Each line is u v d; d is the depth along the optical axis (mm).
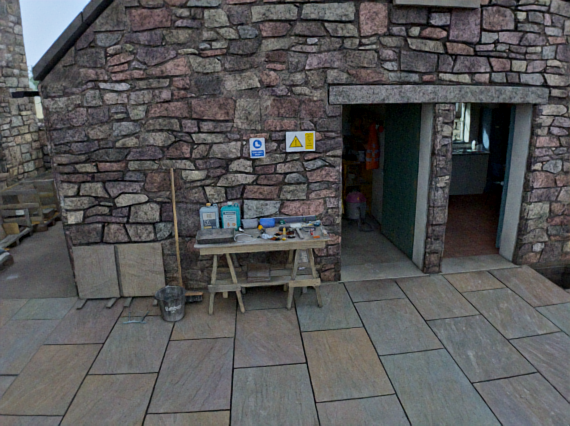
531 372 2918
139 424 2576
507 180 4964
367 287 4437
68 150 3937
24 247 5868
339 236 4456
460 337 3441
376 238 5900
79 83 3760
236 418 2640
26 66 7423
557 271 4850
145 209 4168
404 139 5048
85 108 3825
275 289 4464
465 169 7990
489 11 3899
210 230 3962
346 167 7422
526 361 3051
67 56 3649
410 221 5058
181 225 4245
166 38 3701
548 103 4270
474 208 7219
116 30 3640
